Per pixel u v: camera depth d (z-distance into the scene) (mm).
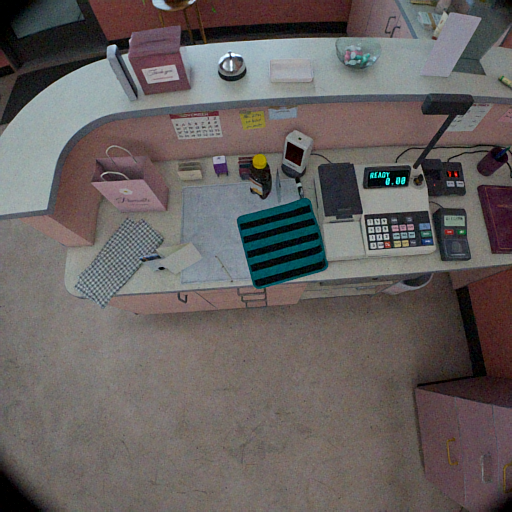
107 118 822
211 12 2176
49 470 1408
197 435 1486
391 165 995
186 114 900
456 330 1638
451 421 1123
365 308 1685
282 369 1588
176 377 1577
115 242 1008
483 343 1492
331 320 1666
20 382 1557
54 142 786
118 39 2289
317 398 1540
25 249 1814
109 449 1457
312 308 1687
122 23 2162
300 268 973
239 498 1388
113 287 947
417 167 983
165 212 1044
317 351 1615
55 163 764
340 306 1690
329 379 1569
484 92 835
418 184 968
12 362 1591
